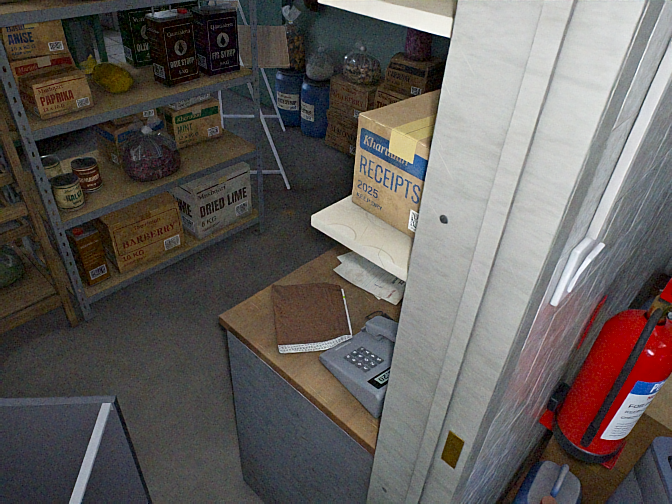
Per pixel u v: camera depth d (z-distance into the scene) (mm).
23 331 2206
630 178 648
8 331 2202
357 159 817
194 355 2147
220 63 2237
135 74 2233
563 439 1197
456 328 596
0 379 2003
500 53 432
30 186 2171
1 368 2045
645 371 986
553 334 780
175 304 2384
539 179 455
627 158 529
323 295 1340
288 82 3822
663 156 778
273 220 2978
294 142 3814
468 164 500
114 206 2108
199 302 2402
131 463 1066
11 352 2112
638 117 506
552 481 1465
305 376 1144
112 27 5947
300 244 2804
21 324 2049
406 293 643
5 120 1802
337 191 3276
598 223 579
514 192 470
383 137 754
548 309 646
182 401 1964
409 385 721
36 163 1802
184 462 1767
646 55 428
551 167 442
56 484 1093
